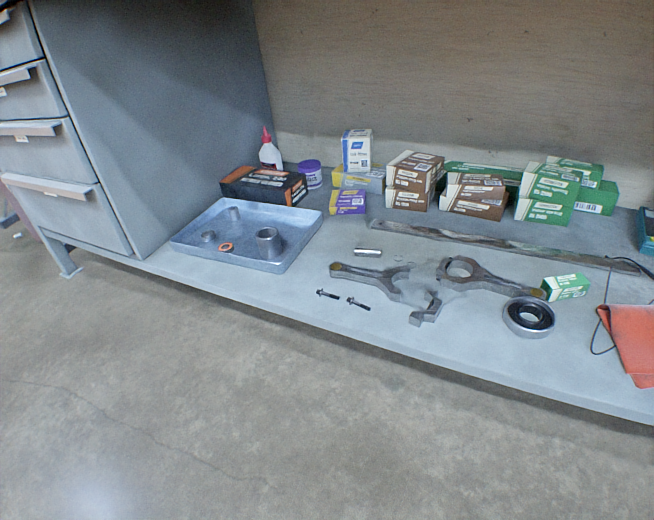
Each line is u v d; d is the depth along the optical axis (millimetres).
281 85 1229
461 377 818
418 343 640
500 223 901
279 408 806
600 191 852
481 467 658
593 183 853
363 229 942
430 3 885
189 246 904
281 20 1087
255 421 786
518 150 1009
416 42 961
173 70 879
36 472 712
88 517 637
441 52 948
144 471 712
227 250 903
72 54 653
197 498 664
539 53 840
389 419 759
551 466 637
